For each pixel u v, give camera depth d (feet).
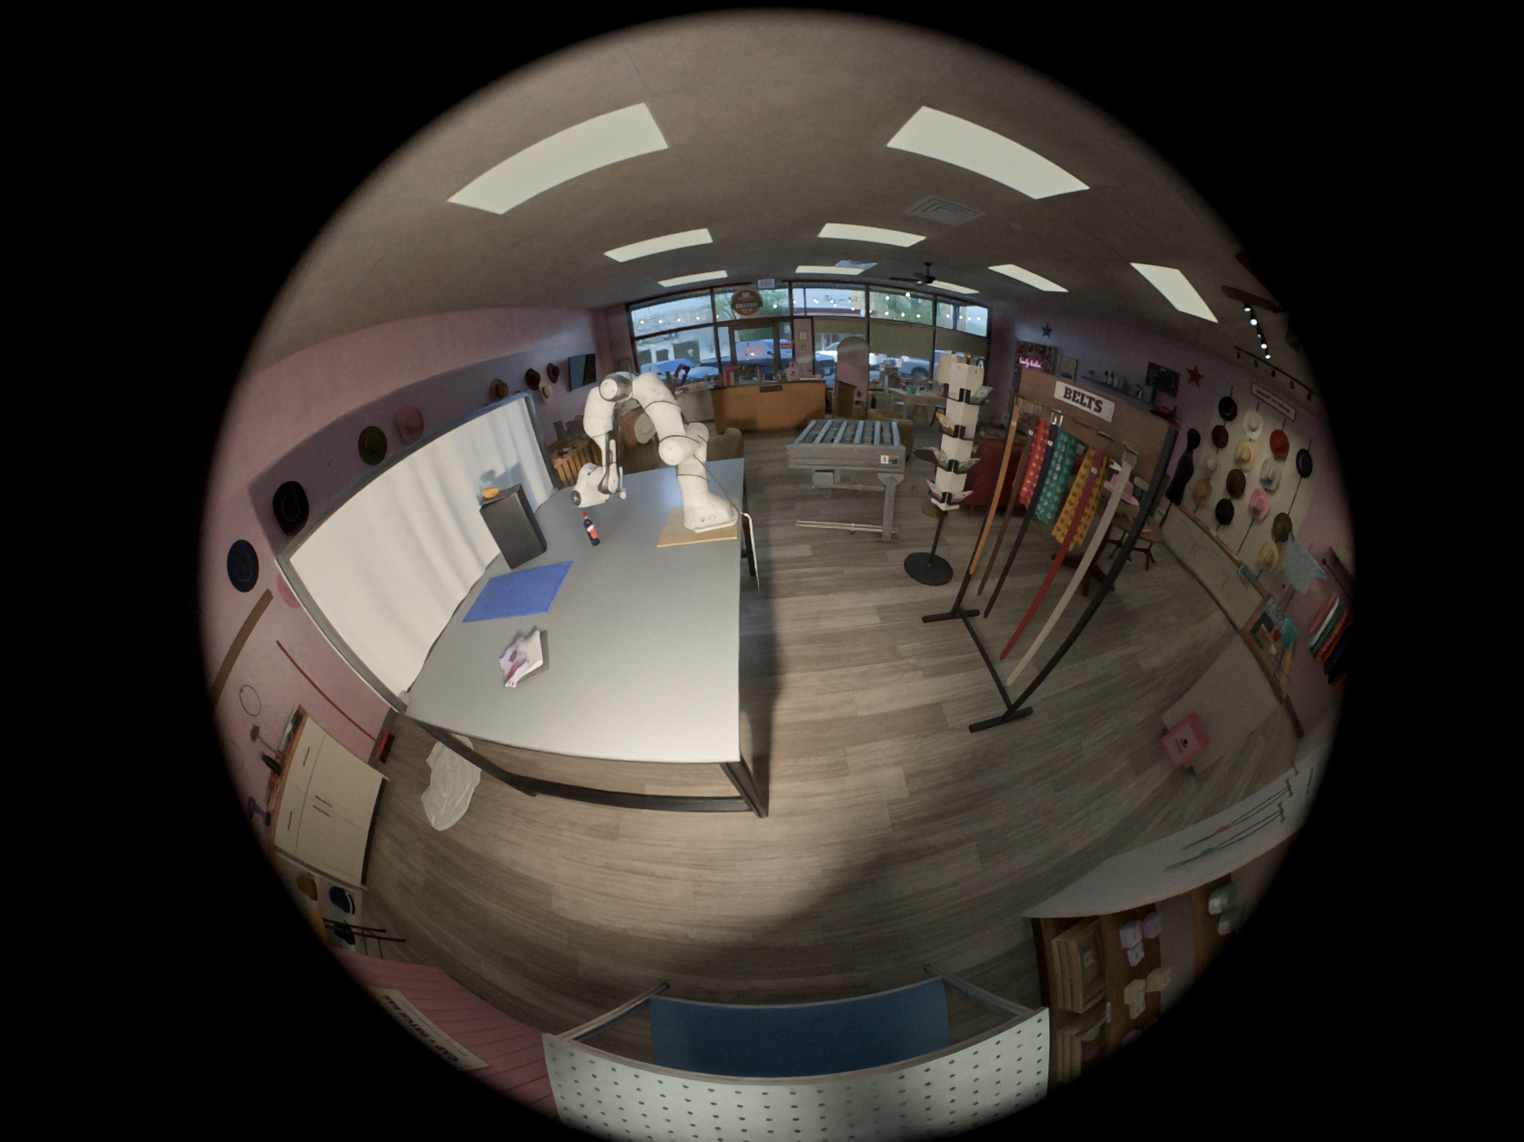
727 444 10.497
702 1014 1.329
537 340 10.570
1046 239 3.597
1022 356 16.067
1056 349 12.752
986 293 12.590
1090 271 3.985
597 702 2.310
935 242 6.936
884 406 20.748
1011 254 5.771
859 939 2.448
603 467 3.598
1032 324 13.777
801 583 7.649
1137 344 6.597
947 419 5.056
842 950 2.350
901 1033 0.949
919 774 4.192
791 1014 1.369
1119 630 5.493
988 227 4.440
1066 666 5.129
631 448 11.442
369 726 3.350
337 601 1.262
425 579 2.700
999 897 2.443
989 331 17.196
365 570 1.695
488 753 4.333
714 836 3.717
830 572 7.888
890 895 2.882
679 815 3.944
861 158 2.616
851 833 3.657
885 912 2.701
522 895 2.487
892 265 11.186
